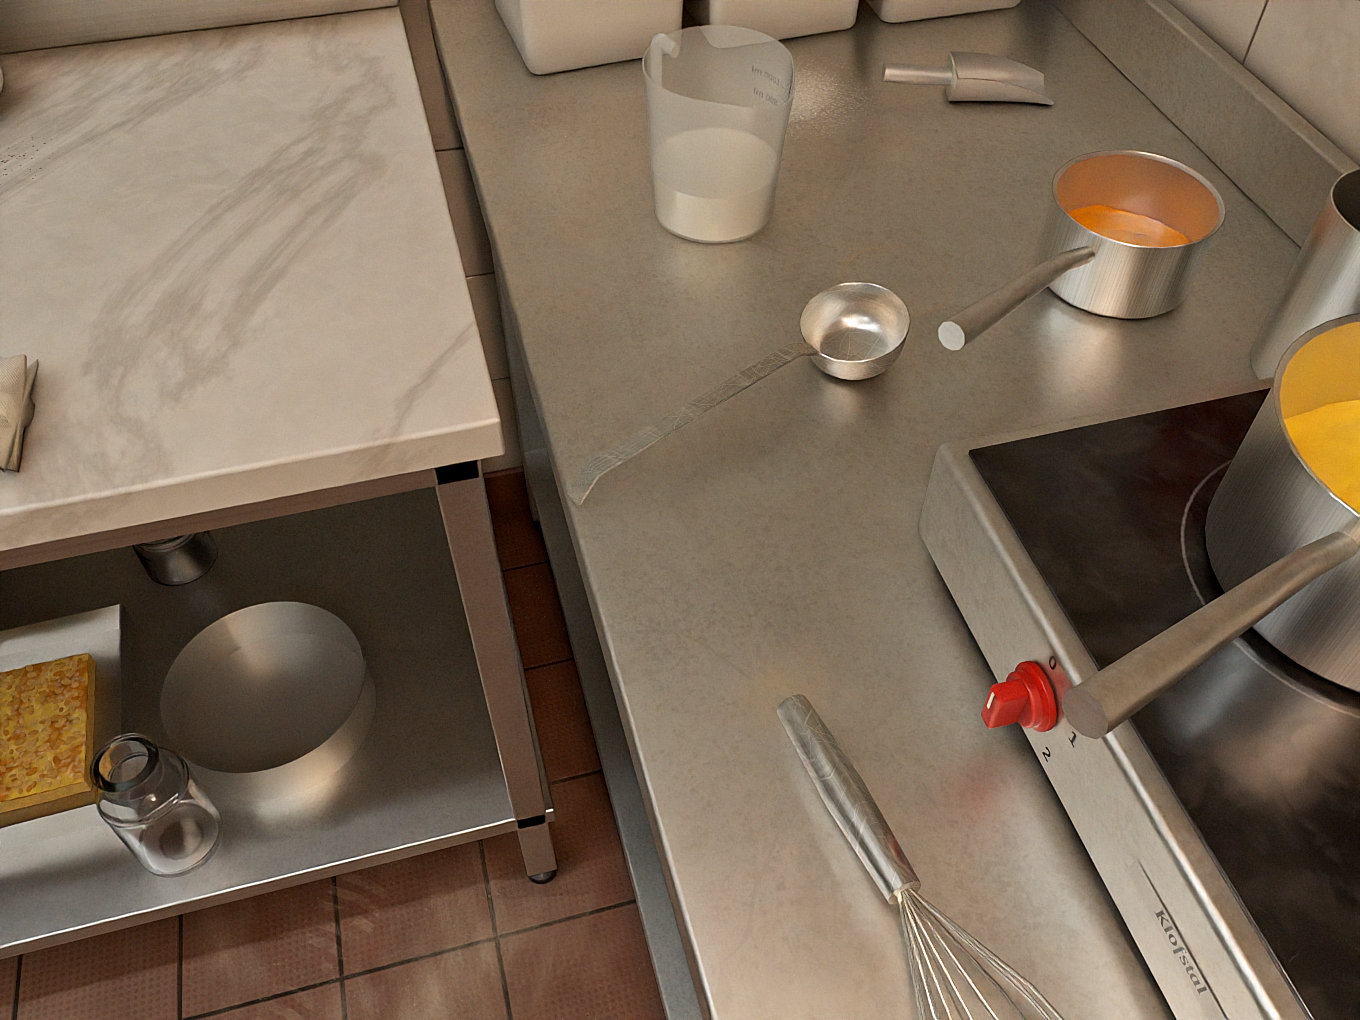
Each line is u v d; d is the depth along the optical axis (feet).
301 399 2.893
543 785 4.720
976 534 2.245
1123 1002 1.950
